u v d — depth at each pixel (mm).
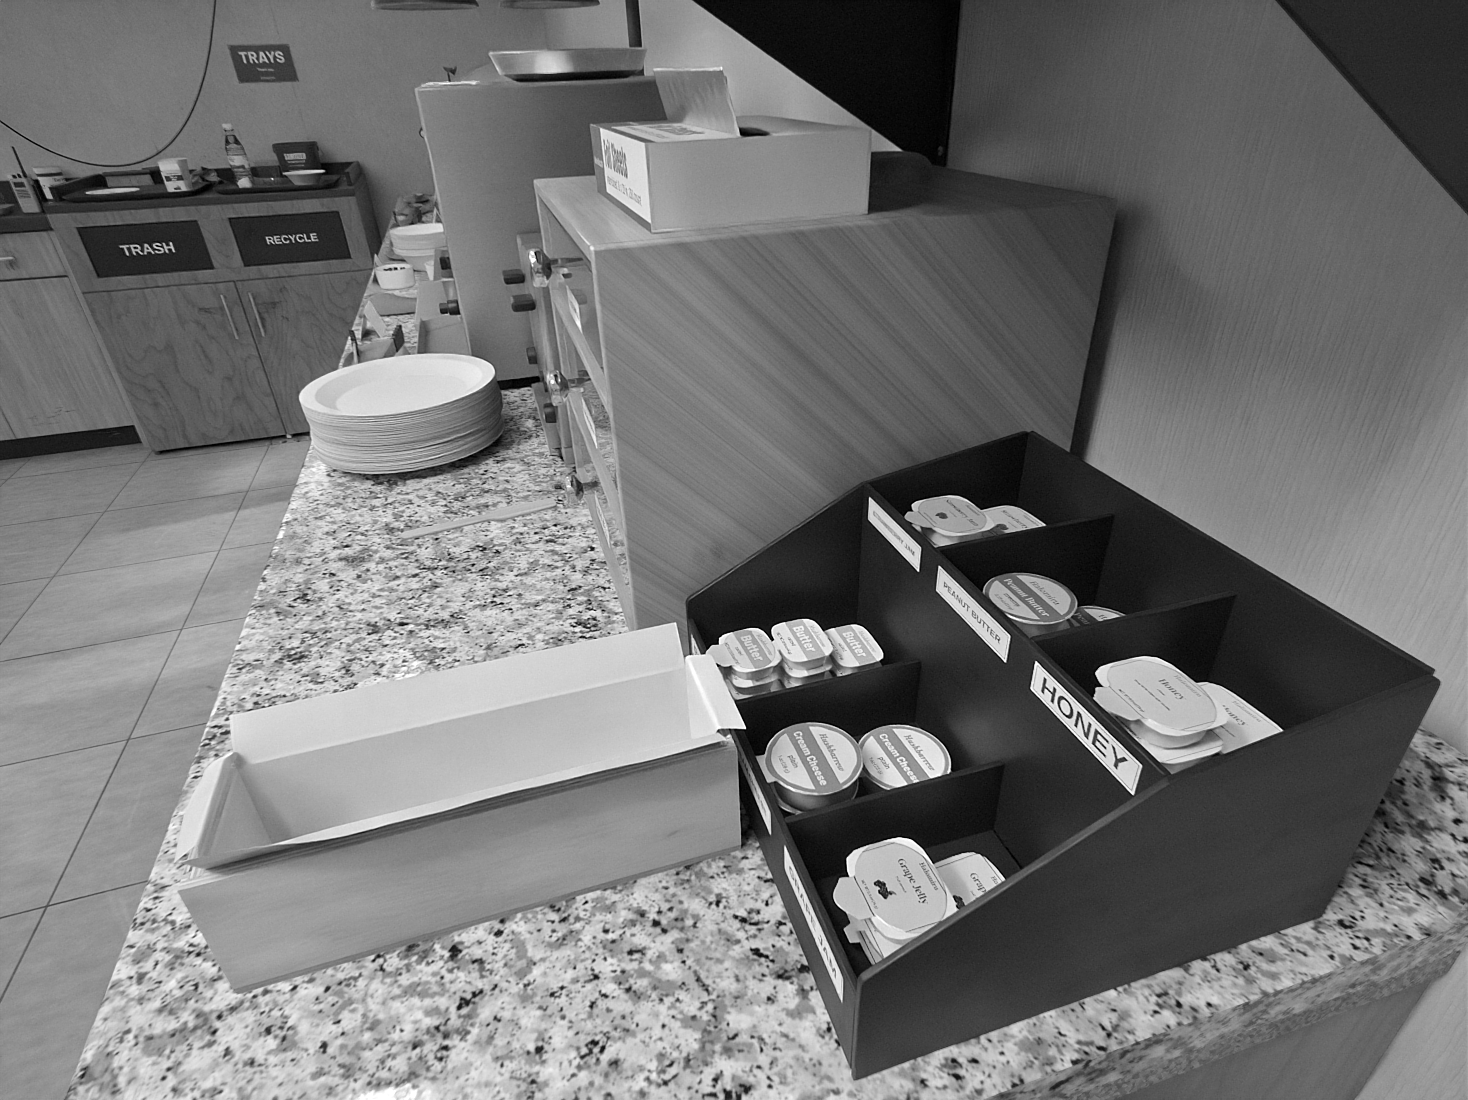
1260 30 472
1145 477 615
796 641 568
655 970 427
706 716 469
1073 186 634
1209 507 563
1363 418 453
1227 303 522
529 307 906
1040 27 639
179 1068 395
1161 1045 400
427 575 771
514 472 963
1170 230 554
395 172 3610
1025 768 442
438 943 445
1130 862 357
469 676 485
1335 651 401
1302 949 427
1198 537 469
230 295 3173
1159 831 352
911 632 549
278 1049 400
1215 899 396
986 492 619
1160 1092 436
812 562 602
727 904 458
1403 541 444
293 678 645
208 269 3125
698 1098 374
